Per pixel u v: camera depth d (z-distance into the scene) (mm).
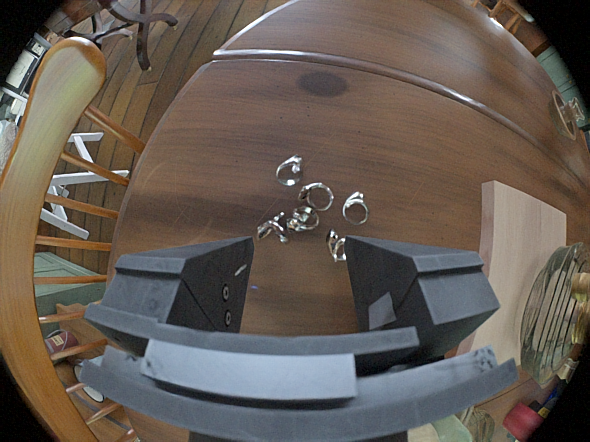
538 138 177
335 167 180
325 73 184
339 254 178
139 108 957
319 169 180
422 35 185
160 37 980
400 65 183
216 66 186
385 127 181
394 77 183
